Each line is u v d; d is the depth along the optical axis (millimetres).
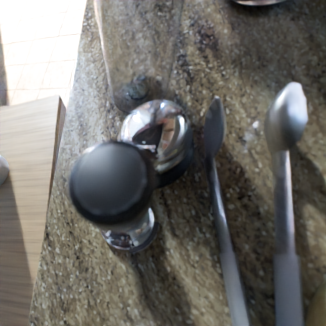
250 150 153
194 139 168
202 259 146
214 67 177
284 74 157
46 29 1648
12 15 1846
